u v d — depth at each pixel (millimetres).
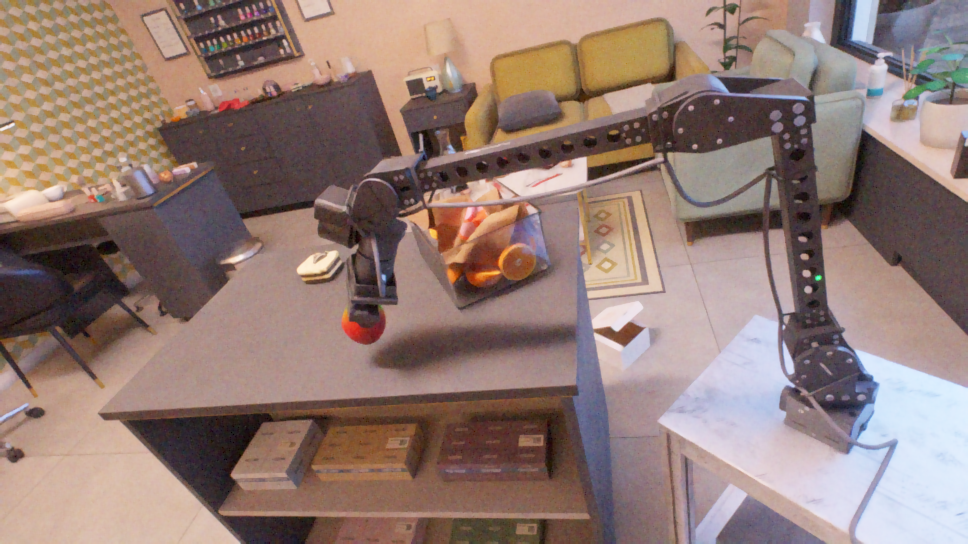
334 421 1257
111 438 2120
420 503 1002
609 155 2871
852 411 687
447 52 3410
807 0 2701
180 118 3735
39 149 2996
